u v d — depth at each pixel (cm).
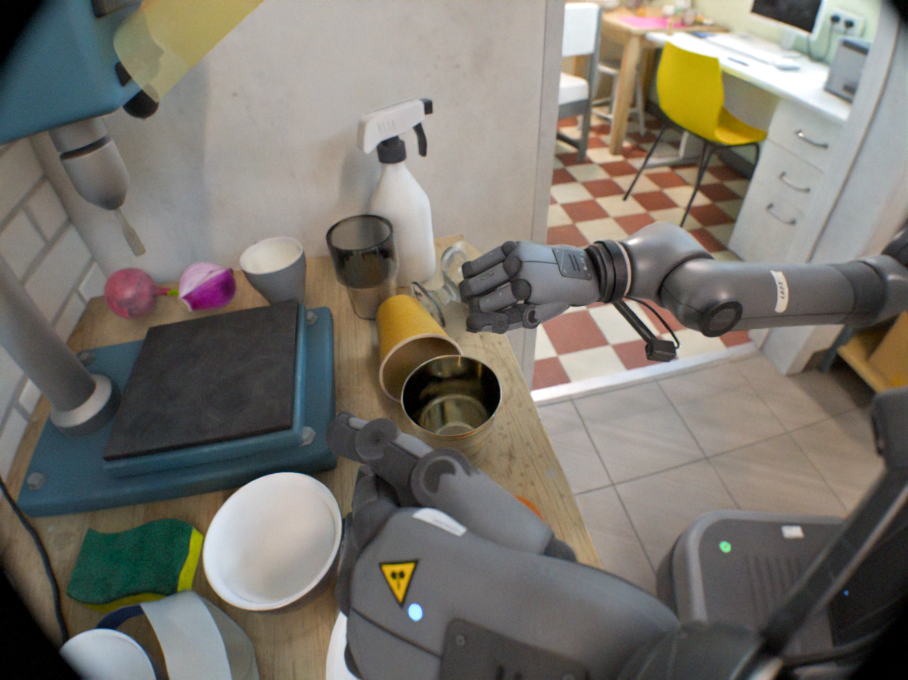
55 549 37.1
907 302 45.6
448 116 68.2
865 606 65.7
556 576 12.2
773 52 191.9
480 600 12.1
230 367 46.0
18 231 52.0
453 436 35.6
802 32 177.0
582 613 11.2
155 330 50.6
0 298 33.3
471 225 81.8
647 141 298.0
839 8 171.4
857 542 8.8
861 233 111.8
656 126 318.2
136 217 66.5
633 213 229.7
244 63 56.9
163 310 62.5
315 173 69.2
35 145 55.4
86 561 34.2
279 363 46.2
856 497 115.4
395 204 56.1
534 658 10.9
